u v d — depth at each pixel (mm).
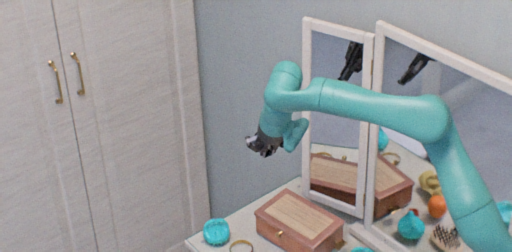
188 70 2609
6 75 2149
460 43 1640
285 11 2128
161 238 2849
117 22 2335
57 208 2462
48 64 2224
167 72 2550
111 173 2562
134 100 2501
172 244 2912
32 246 2451
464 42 1630
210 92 2662
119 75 2420
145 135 2594
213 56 2555
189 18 2521
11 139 2242
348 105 1461
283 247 2025
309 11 2039
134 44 2412
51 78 2253
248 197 2702
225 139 2692
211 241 2036
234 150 2665
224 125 2661
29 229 2416
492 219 1392
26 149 2292
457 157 1447
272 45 2241
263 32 2256
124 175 2601
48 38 2193
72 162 2427
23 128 2256
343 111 1472
